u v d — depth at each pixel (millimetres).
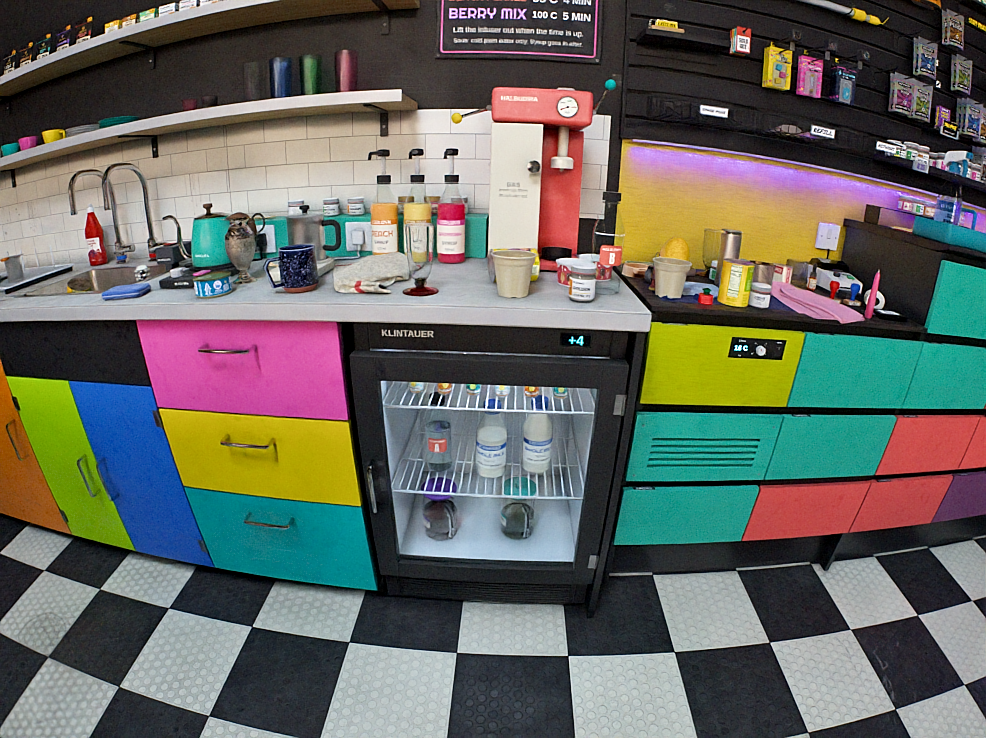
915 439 1167
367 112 1292
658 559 1432
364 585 1249
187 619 1152
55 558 1236
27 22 1060
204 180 1363
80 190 1353
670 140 1301
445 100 1287
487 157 1348
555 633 1241
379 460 1077
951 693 885
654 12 1148
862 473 1214
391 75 1255
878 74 1161
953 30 1008
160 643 1057
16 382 1017
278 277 1049
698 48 1159
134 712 848
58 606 1067
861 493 1245
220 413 1035
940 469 1215
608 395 1000
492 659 1158
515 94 1022
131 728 806
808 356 1069
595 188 1379
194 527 1191
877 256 1229
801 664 1088
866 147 1264
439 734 951
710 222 1415
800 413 1183
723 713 984
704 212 1403
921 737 797
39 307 905
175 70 1215
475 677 1104
